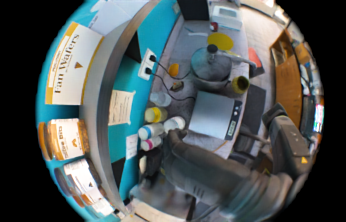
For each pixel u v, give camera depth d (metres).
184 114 0.588
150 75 0.520
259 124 1.111
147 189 0.403
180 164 0.083
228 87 0.500
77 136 0.087
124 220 0.244
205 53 0.334
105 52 0.096
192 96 0.572
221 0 0.412
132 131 0.490
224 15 0.349
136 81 0.425
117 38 0.086
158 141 0.605
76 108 0.154
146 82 0.506
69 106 0.124
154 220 0.289
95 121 0.097
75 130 0.086
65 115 0.108
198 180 0.066
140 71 0.423
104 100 0.103
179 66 0.598
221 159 0.070
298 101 0.354
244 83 0.445
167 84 0.625
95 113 0.096
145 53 0.408
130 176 0.506
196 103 0.487
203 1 0.289
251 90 1.161
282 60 0.727
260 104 1.106
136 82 0.428
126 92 0.381
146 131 0.463
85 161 0.108
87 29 0.054
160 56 0.535
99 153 0.100
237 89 0.422
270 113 0.174
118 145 0.388
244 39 0.429
